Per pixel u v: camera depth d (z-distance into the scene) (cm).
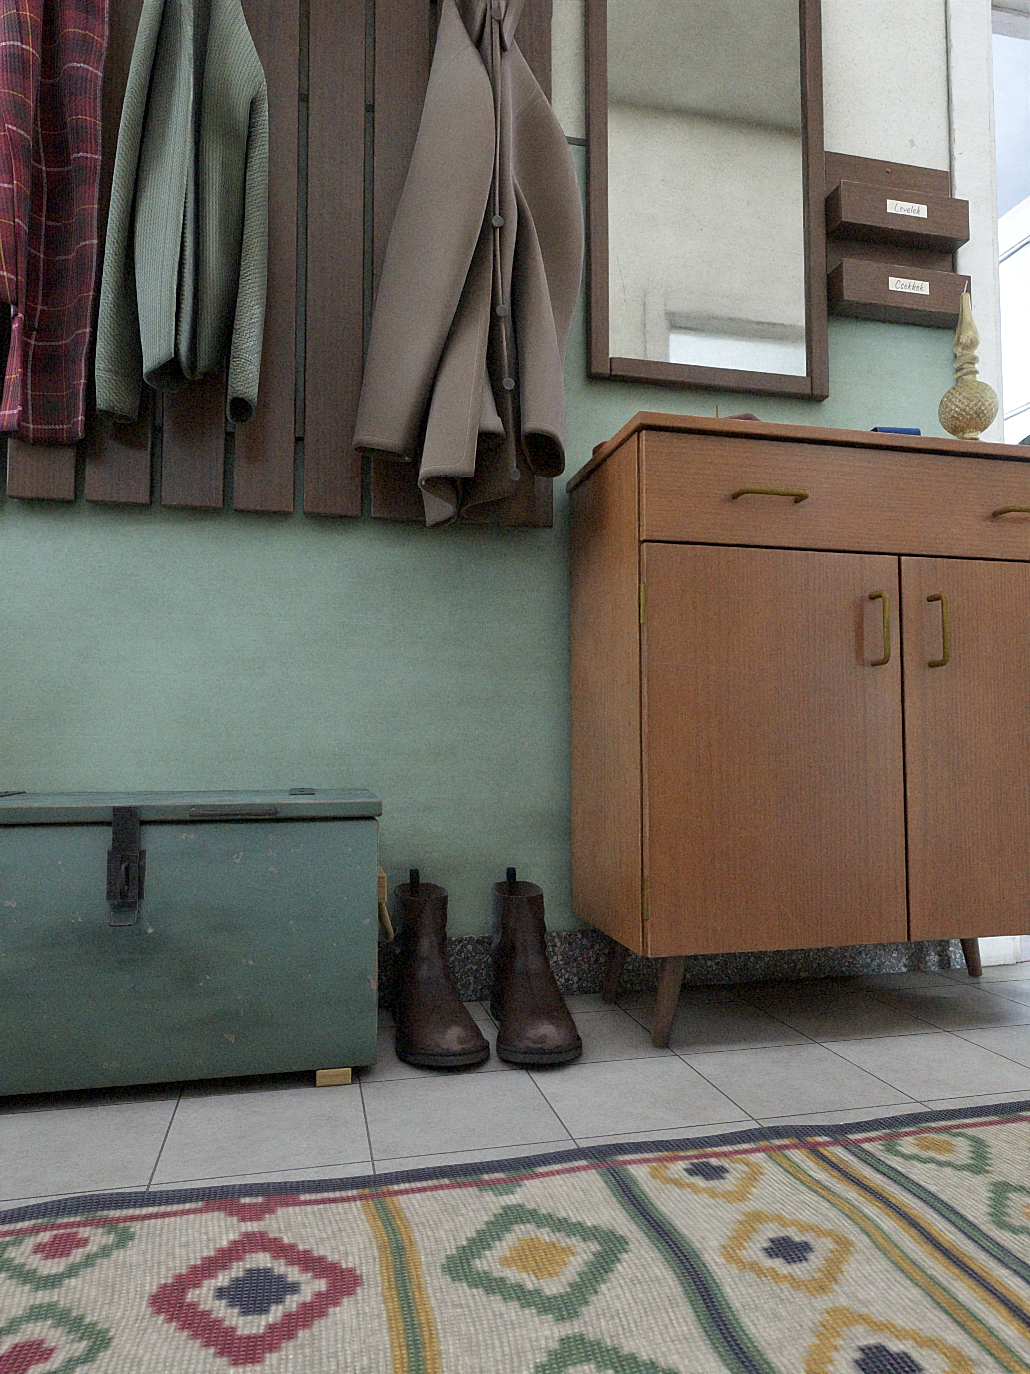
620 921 118.8
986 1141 87.8
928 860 119.8
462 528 141.3
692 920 111.6
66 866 98.1
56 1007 97.1
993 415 128.8
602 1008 133.6
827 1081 104.7
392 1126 92.6
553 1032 108.7
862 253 160.1
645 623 112.3
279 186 133.9
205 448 129.5
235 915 101.9
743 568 115.7
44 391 124.3
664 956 110.6
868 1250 69.2
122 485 126.6
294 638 134.4
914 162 164.6
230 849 102.1
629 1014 130.6
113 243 116.1
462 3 133.3
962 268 164.4
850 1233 71.5
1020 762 124.0
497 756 140.6
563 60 149.5
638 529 114.6
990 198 166.6
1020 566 125.7
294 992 102.9
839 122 161.3
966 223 159.9
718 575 114.9
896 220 156.5
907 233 157.8
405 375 121.9
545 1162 83.3
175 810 100.6
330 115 136.3
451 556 140.6
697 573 114.2
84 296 120.1
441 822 138.0
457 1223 73.0
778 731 115.7
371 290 139.9
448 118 125.1
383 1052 114.7
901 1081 104.7
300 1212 74.5
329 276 135.0
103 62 121.9
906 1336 59.2
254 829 102.9
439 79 128.4
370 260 140.1
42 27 123.2
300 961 103.3
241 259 118.4
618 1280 65.4
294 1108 97.1
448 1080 105.1
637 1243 70.3
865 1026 124.9
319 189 135.3
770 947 113.8
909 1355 57.4
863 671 119.0
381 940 134.6
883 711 119.4
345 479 133.9
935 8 167.5
